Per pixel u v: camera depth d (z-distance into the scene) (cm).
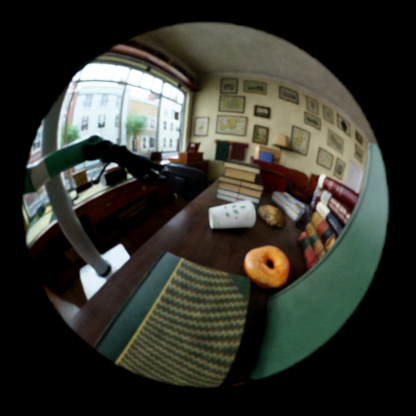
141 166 30.0
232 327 6.4
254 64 86.1
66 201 20.3
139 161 28.7
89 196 63.2
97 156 19.8
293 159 209.2
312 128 143.0
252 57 62.6
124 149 22.8
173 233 25.6
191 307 8.5
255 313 10.4
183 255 20.5
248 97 177.7
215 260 20.1
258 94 162.6
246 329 8.1
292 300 6.9
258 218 34.3
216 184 61.1
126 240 102.8
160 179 30.2
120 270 14.3
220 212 25.8
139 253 18.9
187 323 6.7
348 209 7.7
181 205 184.1
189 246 22.7
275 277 13.2
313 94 79.4
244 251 22.3
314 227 19.1
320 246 14.2
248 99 181.0
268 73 102.5
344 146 98.9
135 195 113.2
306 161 193.2
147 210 145.7
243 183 38.3
